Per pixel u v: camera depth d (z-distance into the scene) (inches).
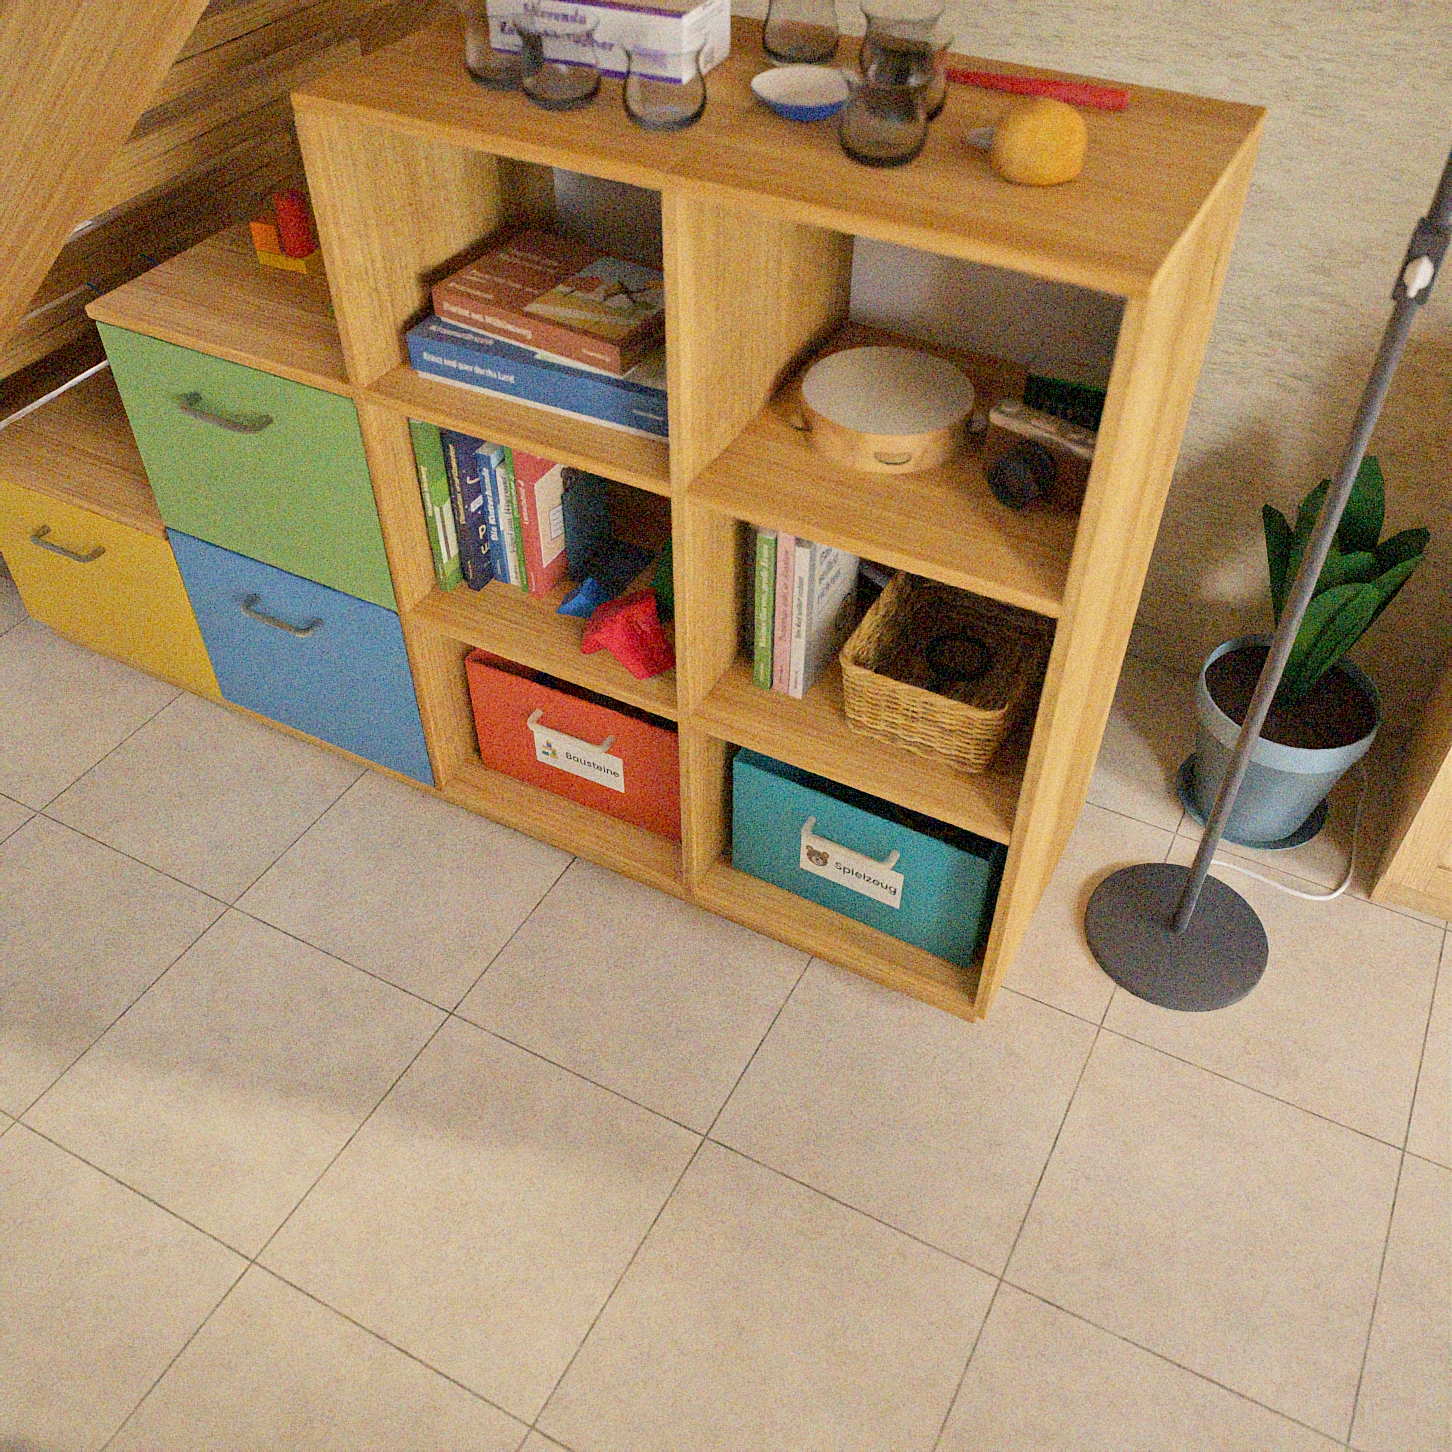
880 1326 62.61
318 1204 66.78
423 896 80.63
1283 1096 71.22
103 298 70.88
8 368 96.17
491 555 74.38
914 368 62.14
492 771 83.75
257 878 81.56
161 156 82.03
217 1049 73.06
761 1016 74.69
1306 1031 74.08
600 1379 60.88
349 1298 63.45
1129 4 71.11
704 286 53.97
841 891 74.54
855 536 56.07
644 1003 75.28
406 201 62.77
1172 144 51.57
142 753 89.09
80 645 96.64
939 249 46.22
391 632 75.41
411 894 80.73
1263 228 74.84
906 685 62.46
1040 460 55.95
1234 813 82.46
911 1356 61.65
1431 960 77.49
